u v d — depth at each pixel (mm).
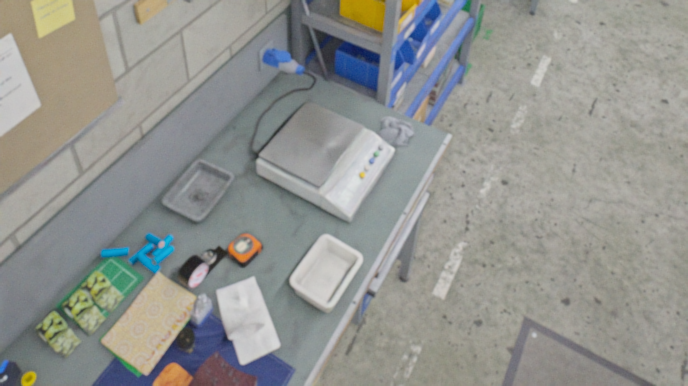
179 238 1735
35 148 1356
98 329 1524
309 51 2516
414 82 2872
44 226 1486
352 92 2239
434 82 2915
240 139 2037
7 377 1383
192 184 1880
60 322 1487
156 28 1615
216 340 1512
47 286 1537
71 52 1357
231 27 1943
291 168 1834
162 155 1800
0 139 1262
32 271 1471
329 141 1925
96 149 1562
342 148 1905
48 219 1490
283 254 1708
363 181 1859
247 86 2123
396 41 2117
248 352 1487
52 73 1328
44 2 1245
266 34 2122
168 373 1429
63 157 1466
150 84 1671
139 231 1747
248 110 2145
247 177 1914
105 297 1565
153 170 1784
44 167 1393
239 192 1868
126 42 1529
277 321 1558
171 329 1519
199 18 1772
